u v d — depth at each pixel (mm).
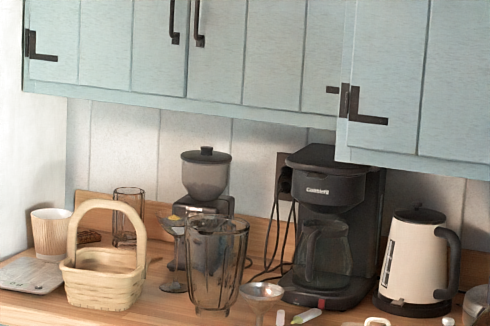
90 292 2552
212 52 2613
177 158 3062
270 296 2486
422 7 2141
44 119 2981
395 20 2163
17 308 2548
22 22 2819
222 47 2603
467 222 2825
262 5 2552
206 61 2622
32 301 2594
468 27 2119
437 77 2156
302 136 2930
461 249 2574
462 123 2156
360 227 2736
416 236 2612
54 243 2860
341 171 2564
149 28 2655
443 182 2827
